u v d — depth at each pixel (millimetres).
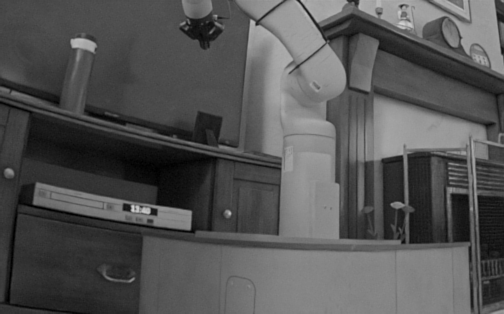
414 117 2131
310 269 507
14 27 1164
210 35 1322
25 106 949
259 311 485
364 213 1645
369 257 541
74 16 1315
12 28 1158
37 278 829
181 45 1562
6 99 920
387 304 533
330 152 811
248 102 1977
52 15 1262
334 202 779
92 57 1166
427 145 2130
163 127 1415
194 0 1181
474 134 2430
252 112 1930
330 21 1863
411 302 570
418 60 2126
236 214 1272
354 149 1721
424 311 585
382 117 1984
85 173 1399
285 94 874
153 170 1529
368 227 1634
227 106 1612
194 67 1570
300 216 739
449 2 2678
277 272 504
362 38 1869
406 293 569
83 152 1372
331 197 778
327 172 790
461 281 680
